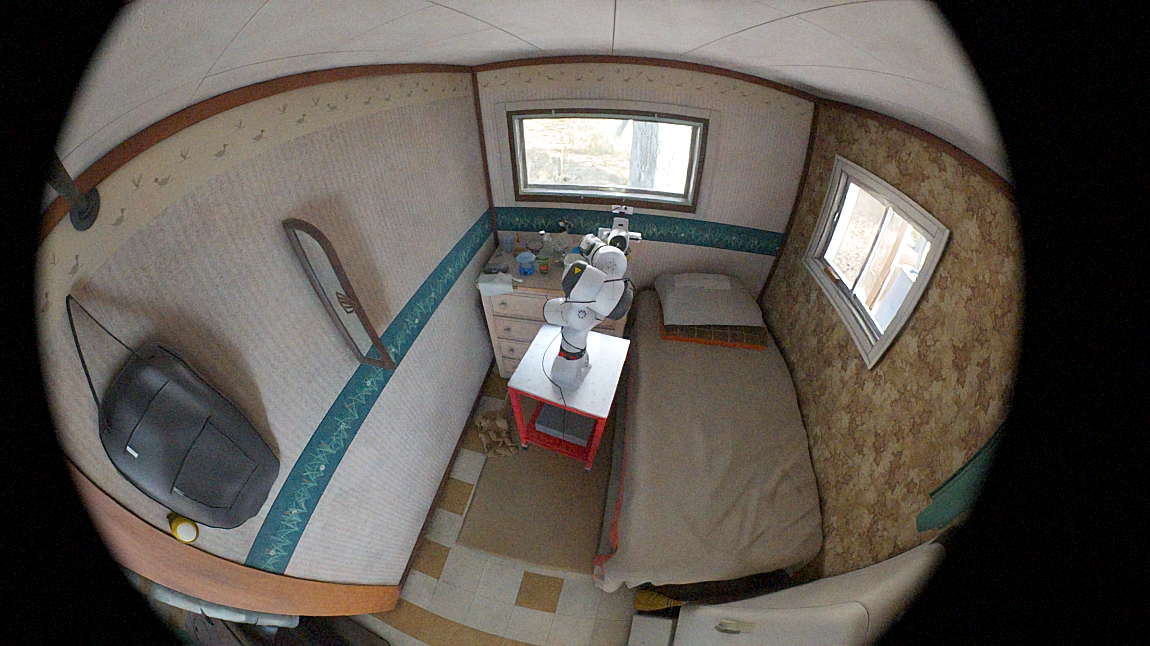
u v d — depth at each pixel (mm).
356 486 863
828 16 143
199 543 191
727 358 1456
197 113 265
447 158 1376
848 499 518
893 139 447
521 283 1644
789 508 714
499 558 1210
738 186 1448
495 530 1351
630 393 1627
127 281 181
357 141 799
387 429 1086
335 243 793
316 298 738
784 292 1516
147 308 234
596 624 835
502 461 1723
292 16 200
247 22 144
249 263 506
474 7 415
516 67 1376
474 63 1311
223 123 347
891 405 477
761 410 1149
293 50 327
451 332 1634
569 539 1282
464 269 1726
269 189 531
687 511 866
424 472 1371
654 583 773
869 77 248
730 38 495
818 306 1133
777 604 296
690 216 1653
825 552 469
